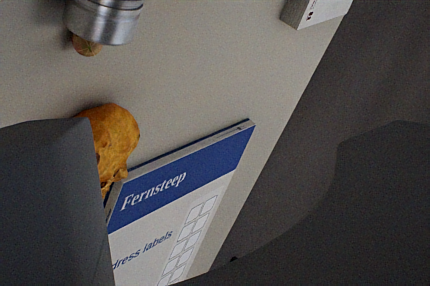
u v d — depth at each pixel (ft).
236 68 2.409
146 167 2.246
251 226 12.868
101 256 0.491
